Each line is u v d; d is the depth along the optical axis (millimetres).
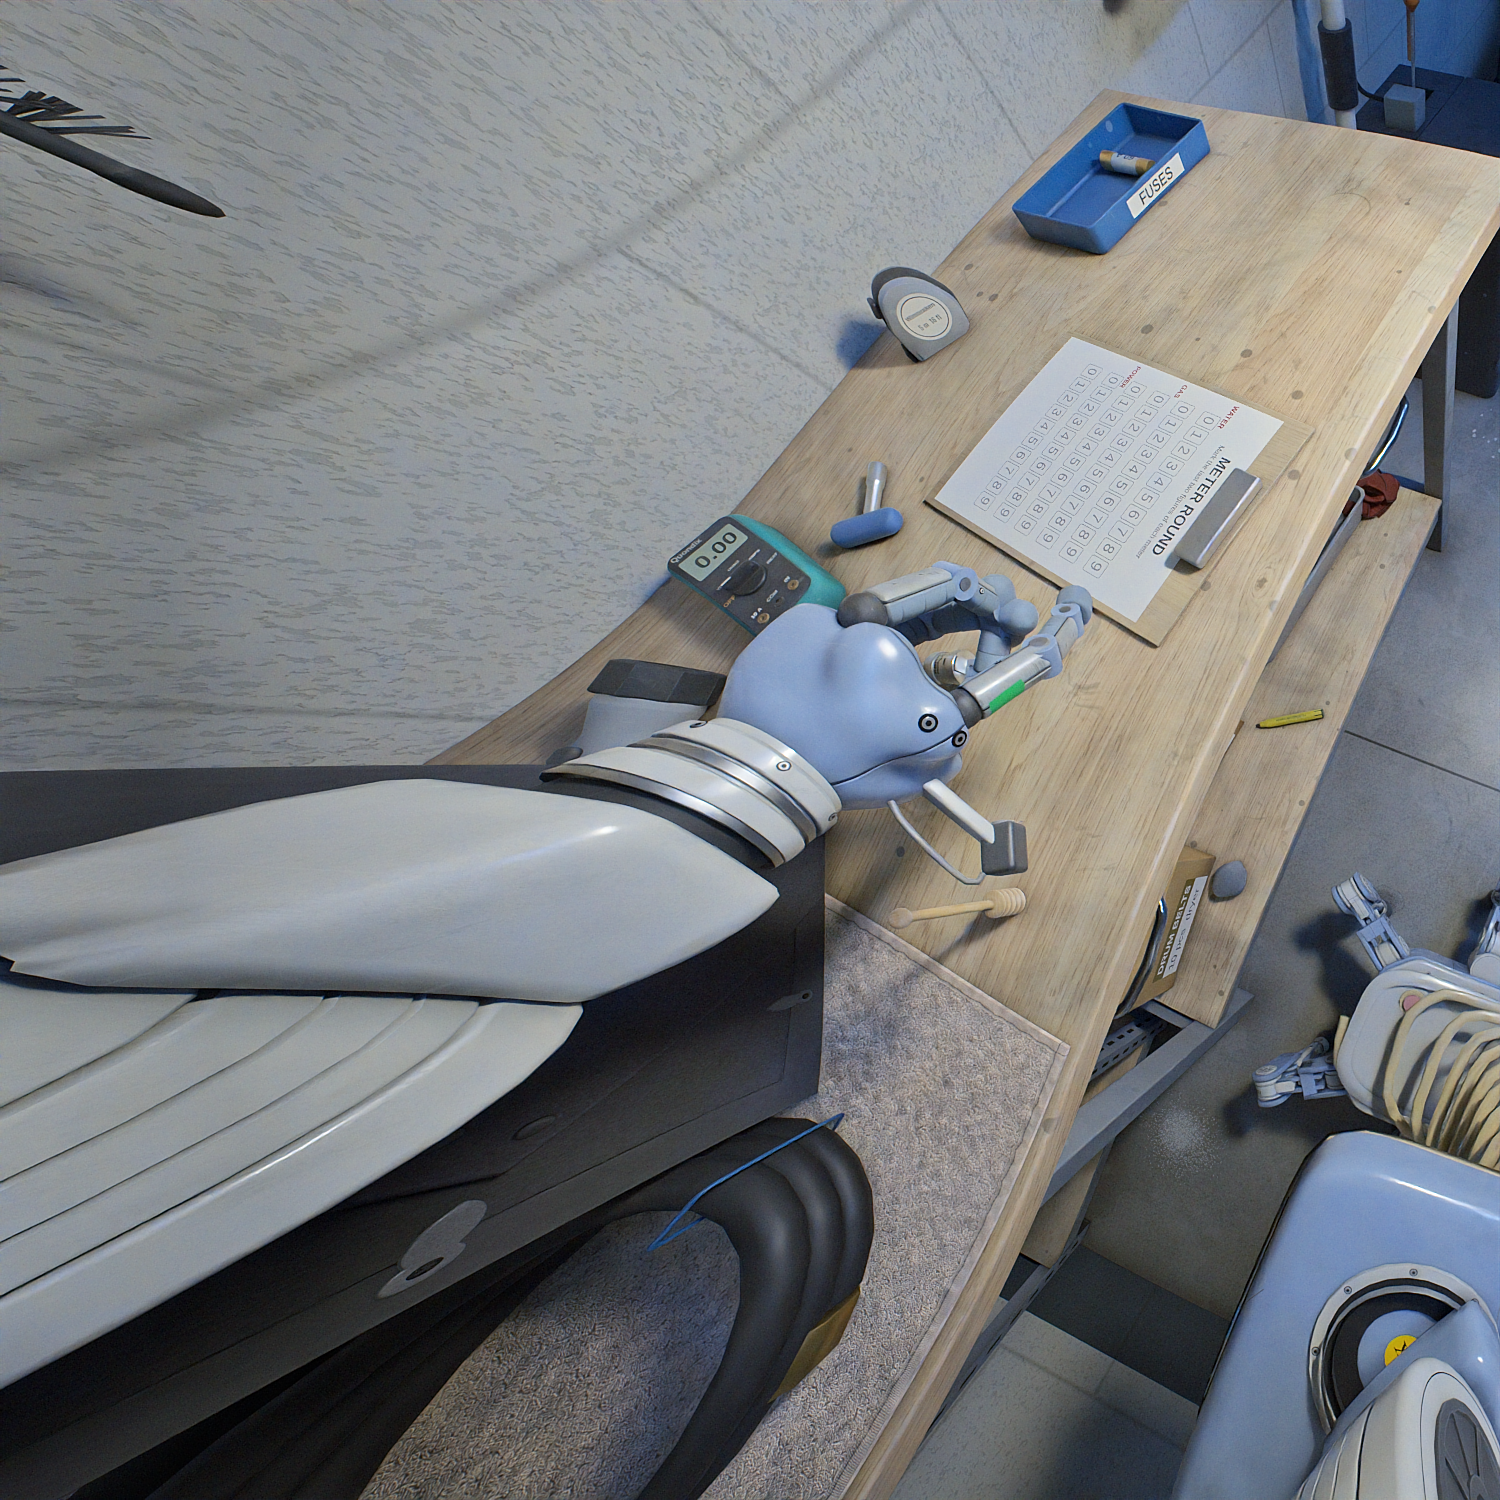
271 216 328
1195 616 426
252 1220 120
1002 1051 342
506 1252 248
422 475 361
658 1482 257
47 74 308
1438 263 521
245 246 327
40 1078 108
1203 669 416
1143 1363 867
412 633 375
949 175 515
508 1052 134
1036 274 527
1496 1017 834
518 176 358
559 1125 253
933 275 531
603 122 372
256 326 331
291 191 330
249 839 124
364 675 373
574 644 415
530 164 360
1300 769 1050
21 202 309
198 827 126
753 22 405
